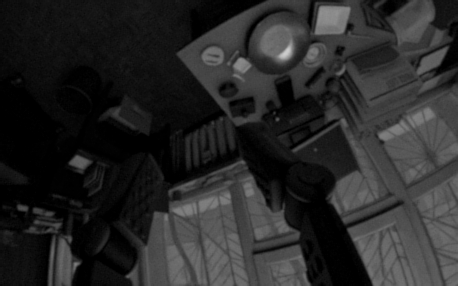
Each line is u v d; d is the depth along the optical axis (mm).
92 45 771
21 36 481
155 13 754
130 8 681
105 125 1386
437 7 250
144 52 945
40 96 869
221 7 581
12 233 1725
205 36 396
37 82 772
